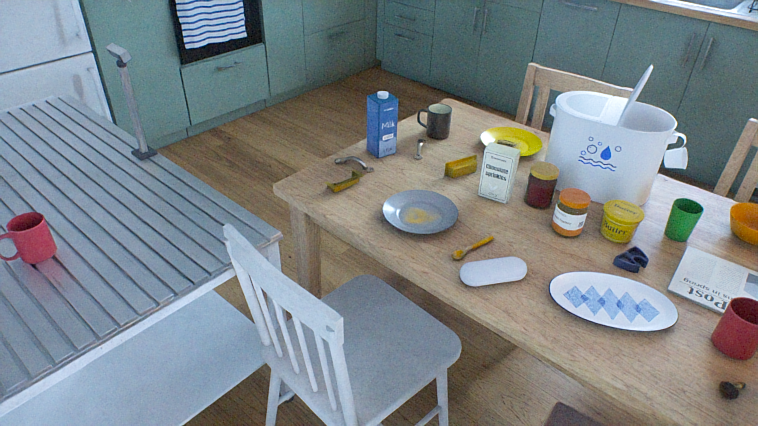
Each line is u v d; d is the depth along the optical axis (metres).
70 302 1.191
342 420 1.264
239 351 1.704
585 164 1.473
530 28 3.282
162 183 1.611
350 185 1.544
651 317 1.142
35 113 1.956
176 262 1.309
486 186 1.495
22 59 2.385
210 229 1.419
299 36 3.586
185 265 1.301
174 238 1.385
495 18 3.411
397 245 1.333
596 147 1.434
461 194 1.526
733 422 0.948
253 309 1.344
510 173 1.436
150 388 1.583
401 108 3.754
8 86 2.386
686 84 2.828
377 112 1.592
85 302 1.193
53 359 1.065
